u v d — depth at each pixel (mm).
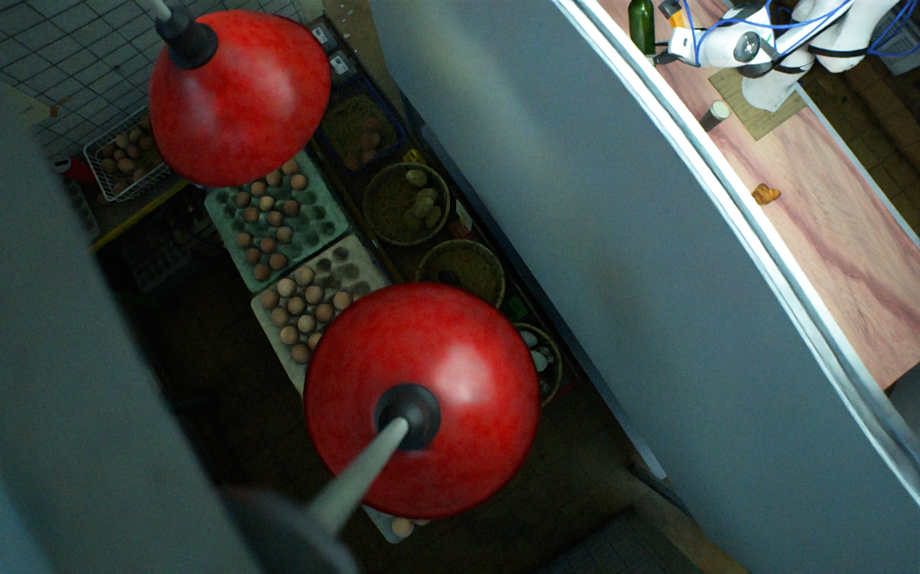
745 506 860
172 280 1932
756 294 466
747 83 1489
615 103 501
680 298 640
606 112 529
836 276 1441
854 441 440
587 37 472
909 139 2210
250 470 2056
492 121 914
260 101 572
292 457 2066
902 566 495
